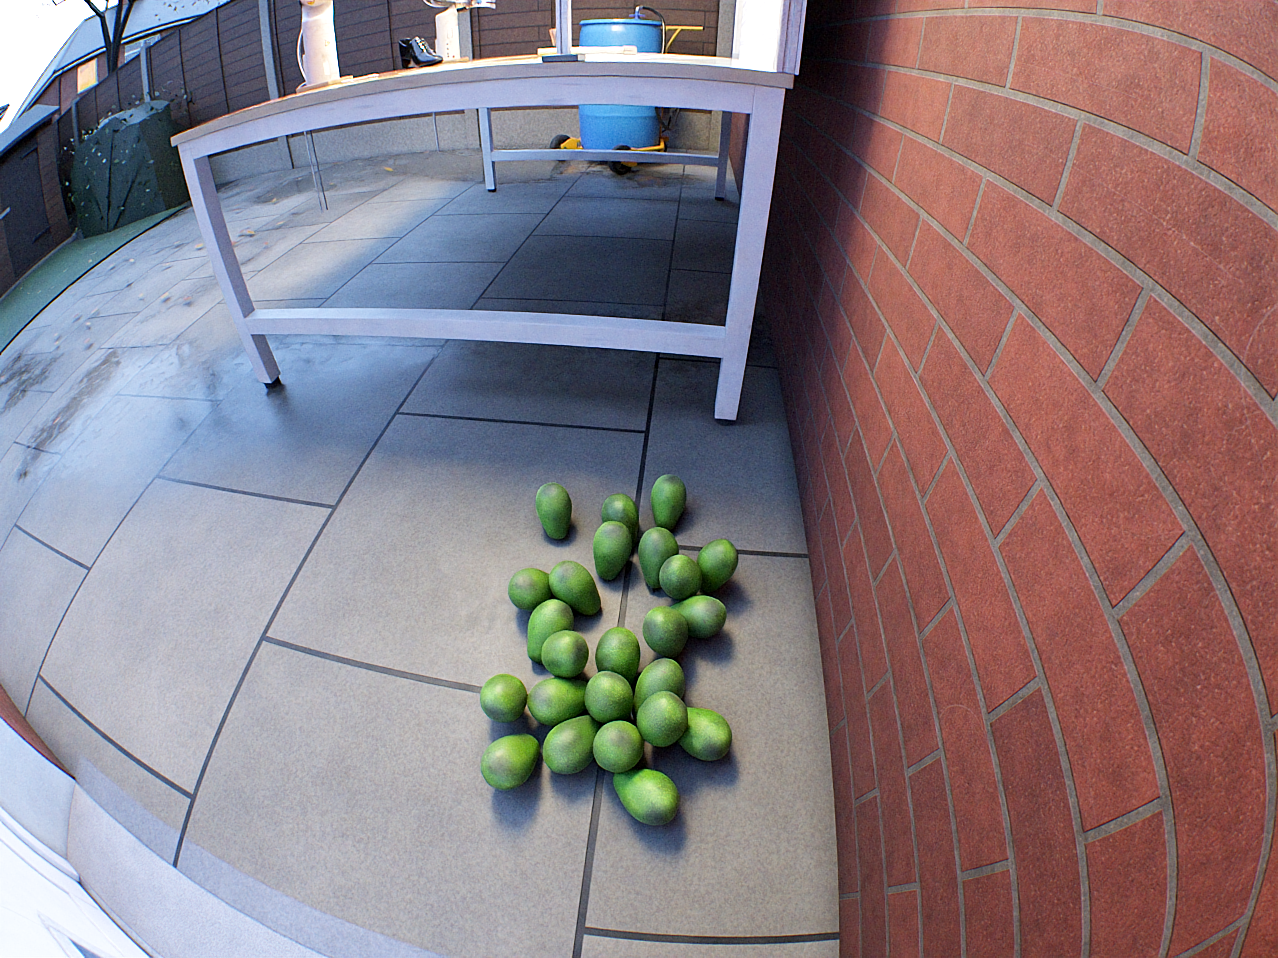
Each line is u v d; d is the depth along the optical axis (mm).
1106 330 242
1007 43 299
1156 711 168
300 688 657
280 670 673
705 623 723
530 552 882
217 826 469
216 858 432
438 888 482
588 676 720
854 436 710
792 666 737
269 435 1079
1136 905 115
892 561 543
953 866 301
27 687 475
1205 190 146
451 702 674
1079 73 224
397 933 428
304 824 509
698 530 932
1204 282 160
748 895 498
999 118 335
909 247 539
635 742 580
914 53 480
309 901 431
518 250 1906
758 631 782
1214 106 117
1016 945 190
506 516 939
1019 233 329
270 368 1196
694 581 761
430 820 547
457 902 472
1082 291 262
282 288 1707
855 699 587
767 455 1085
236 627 714
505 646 748
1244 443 139
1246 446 137
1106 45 188
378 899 457
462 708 669
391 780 579
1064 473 280
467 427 1121
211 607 733
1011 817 258
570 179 2765
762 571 868
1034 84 278
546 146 3591
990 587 351
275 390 1213
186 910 346
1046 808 228
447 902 471
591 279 1706
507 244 1957
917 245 518
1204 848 91
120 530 824
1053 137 270
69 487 892
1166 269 187
